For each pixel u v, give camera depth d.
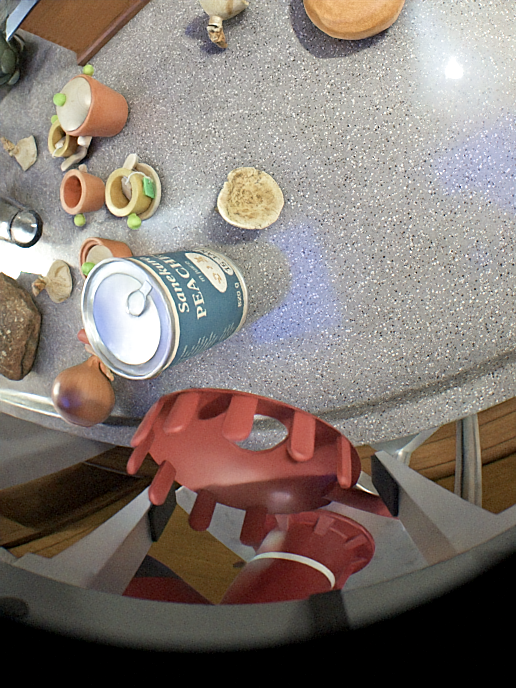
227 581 0.321
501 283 0.186
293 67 0.352
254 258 0.315
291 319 0.275
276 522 0.266
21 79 0.671
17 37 0.738
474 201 0.221
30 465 0.851
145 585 0.095
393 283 0.238
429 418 0.155
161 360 0.213
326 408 0.223
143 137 0.439
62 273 0.439
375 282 0.247
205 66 0.415
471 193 0.225
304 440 0.067
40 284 0.416
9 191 0.594
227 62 0.399
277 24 0.376
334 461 0.079
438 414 0.153
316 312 0.266
